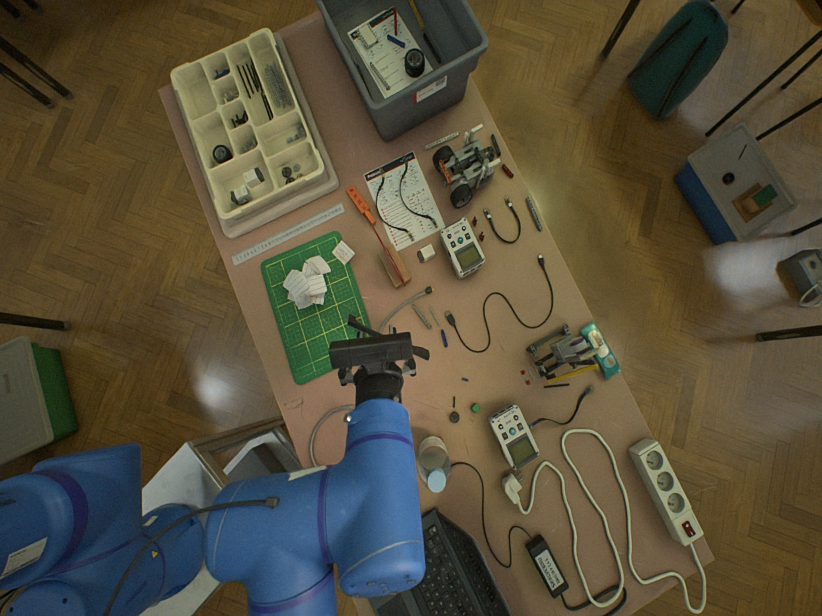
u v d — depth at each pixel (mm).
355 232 806
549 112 1631
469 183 782
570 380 766
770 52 1673
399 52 856
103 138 1607
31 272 1530
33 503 500
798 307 1522
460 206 806
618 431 754
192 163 825
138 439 1445
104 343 1493
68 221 1558
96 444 1442
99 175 1585
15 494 494
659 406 1468
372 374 487
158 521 769
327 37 867
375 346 454
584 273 1537
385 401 446
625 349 1497
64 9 1688
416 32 865
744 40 1680
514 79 1651
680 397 1473
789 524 1413
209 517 355
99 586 586
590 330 765
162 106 1628
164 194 1575
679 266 1543
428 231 806
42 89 1637
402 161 827
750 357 1495
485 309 785
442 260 799
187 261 1538
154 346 1492
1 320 1262
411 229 806
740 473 1436
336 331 774
